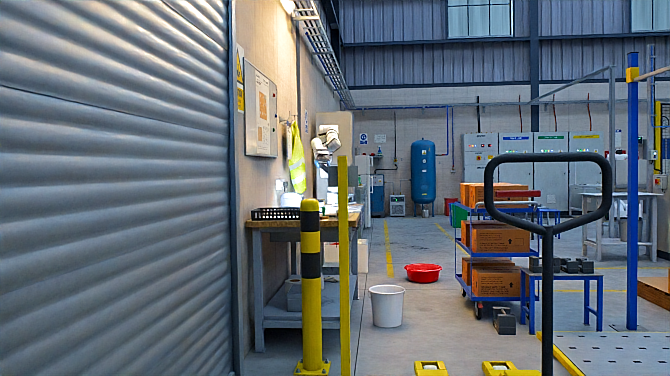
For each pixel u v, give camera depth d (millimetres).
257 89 3513
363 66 12874
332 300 3637
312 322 2883
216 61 2529
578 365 2810
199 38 2291
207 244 2404
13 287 1119
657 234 6279
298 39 5406
